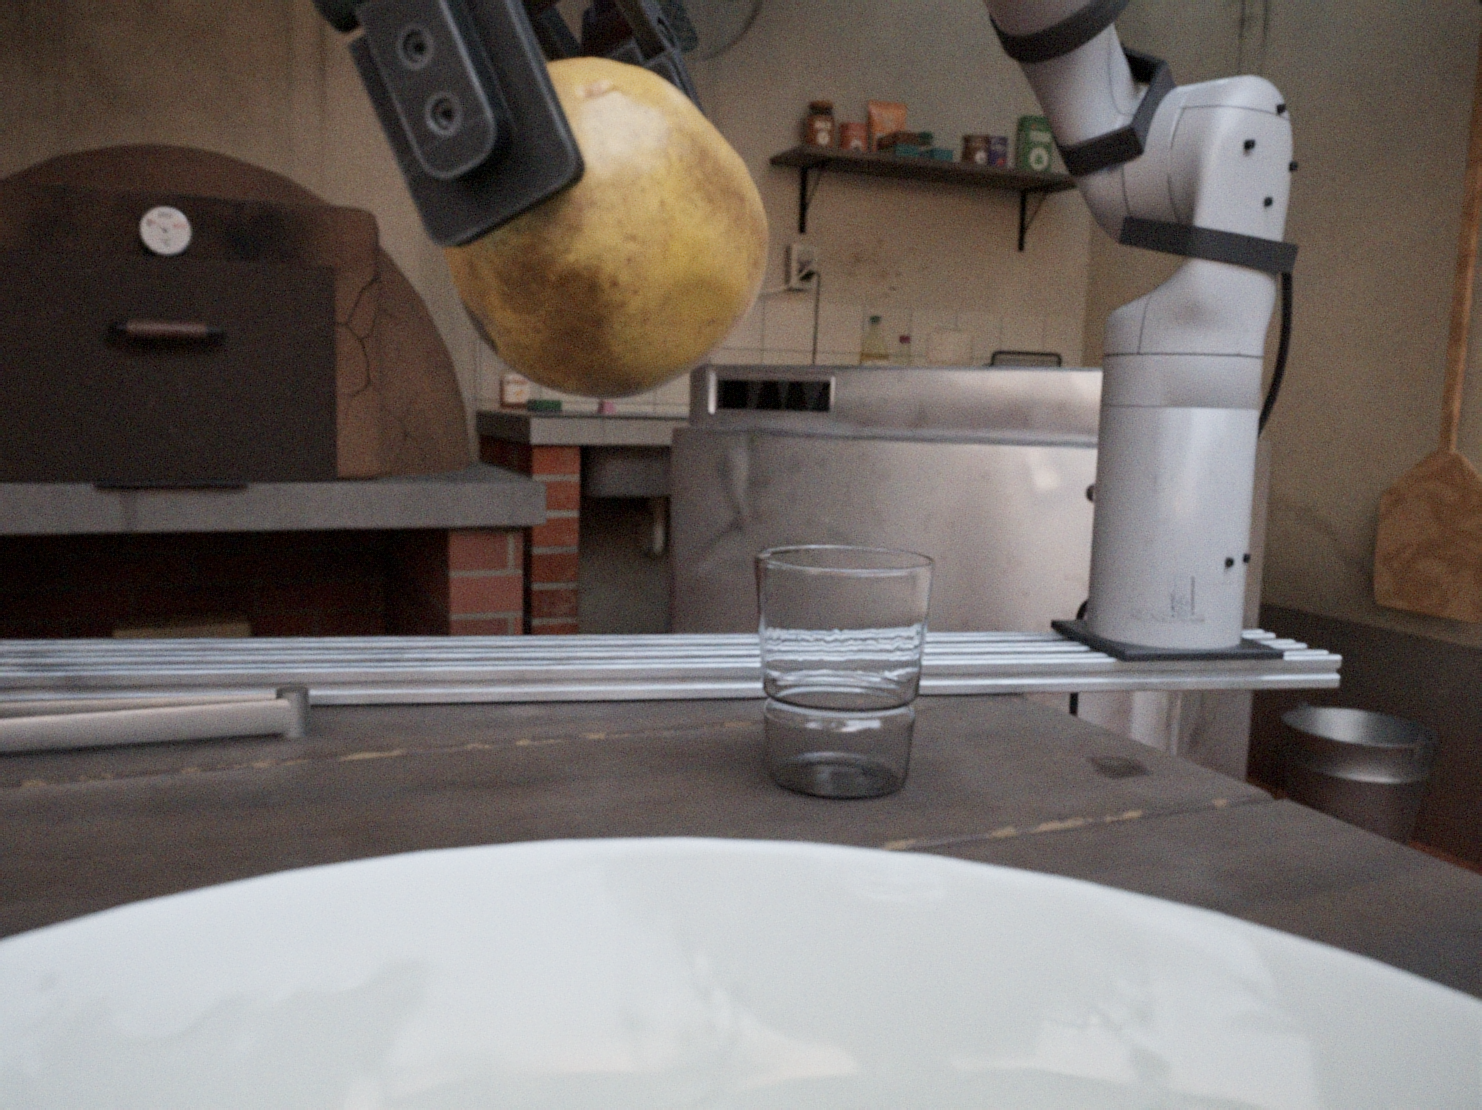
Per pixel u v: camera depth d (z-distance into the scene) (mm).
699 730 620
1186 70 3253
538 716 639
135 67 2648
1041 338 3603
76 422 1744
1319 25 2858
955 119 3418
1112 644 732
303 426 1860
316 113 2796
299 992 179
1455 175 2553
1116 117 725
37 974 159
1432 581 2547
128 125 2657
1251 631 821
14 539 2530
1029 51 656
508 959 191
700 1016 194
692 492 1786
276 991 177
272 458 1850
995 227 3510
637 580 3233
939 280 3463
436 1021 186
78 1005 161
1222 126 679
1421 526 2568
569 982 193
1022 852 463
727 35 3139
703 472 1768
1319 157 2867
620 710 655
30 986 158
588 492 2687
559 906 195
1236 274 696
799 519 1668
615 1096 190
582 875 196
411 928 187
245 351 1817
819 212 3298
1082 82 687
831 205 3308
